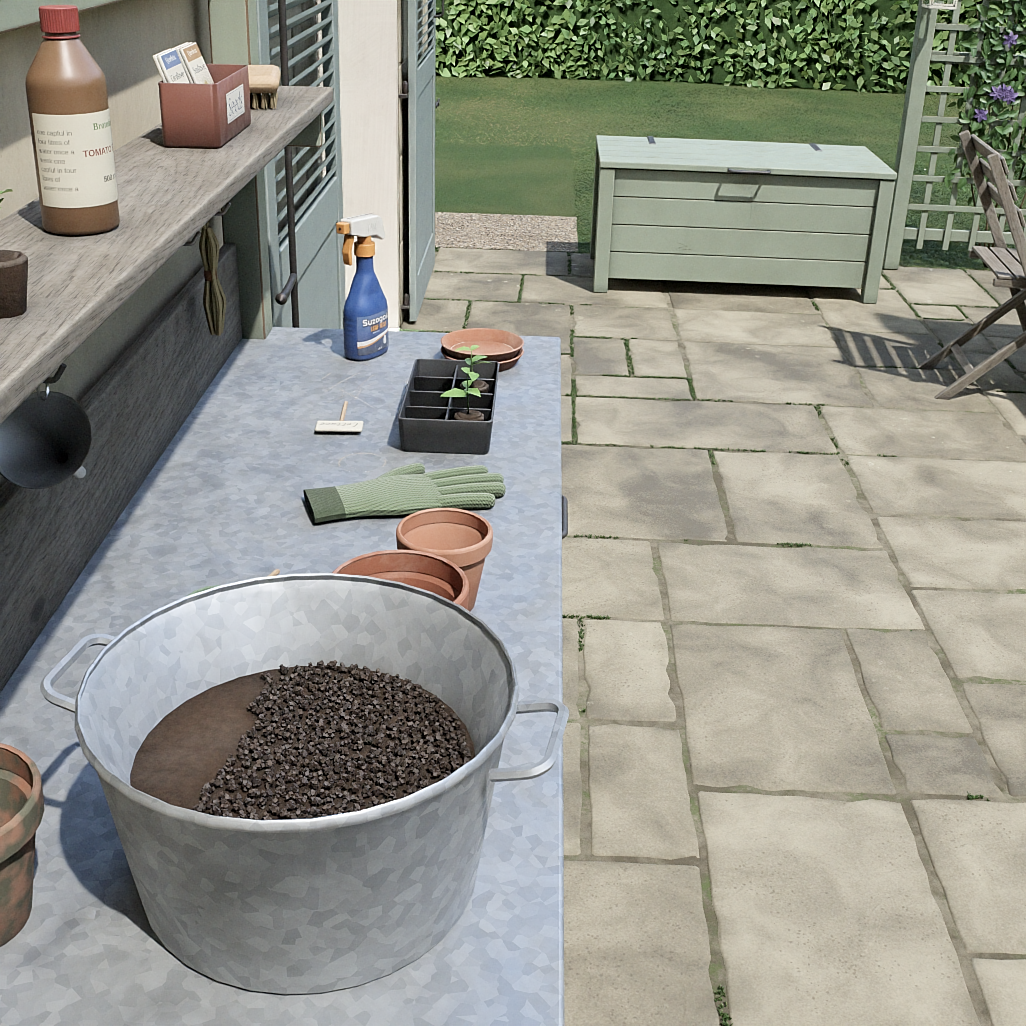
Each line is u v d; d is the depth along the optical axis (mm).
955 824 2351
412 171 4626
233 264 2001
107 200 1120
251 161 1438
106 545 1436
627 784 2435
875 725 2636
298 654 1040
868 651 2885
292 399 1850
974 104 5481
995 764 2525
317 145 1962
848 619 3011
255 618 1026
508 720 864
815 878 2214
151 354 1594
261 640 1030
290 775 903
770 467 3788
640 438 3955
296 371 1954
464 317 4993
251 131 1599
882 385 4450
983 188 4367
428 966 893
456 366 1867
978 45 5391
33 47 1292
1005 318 5214
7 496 1182
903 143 5570
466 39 10988
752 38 11065
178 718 971
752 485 3671
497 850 1003
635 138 5575
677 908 2141
